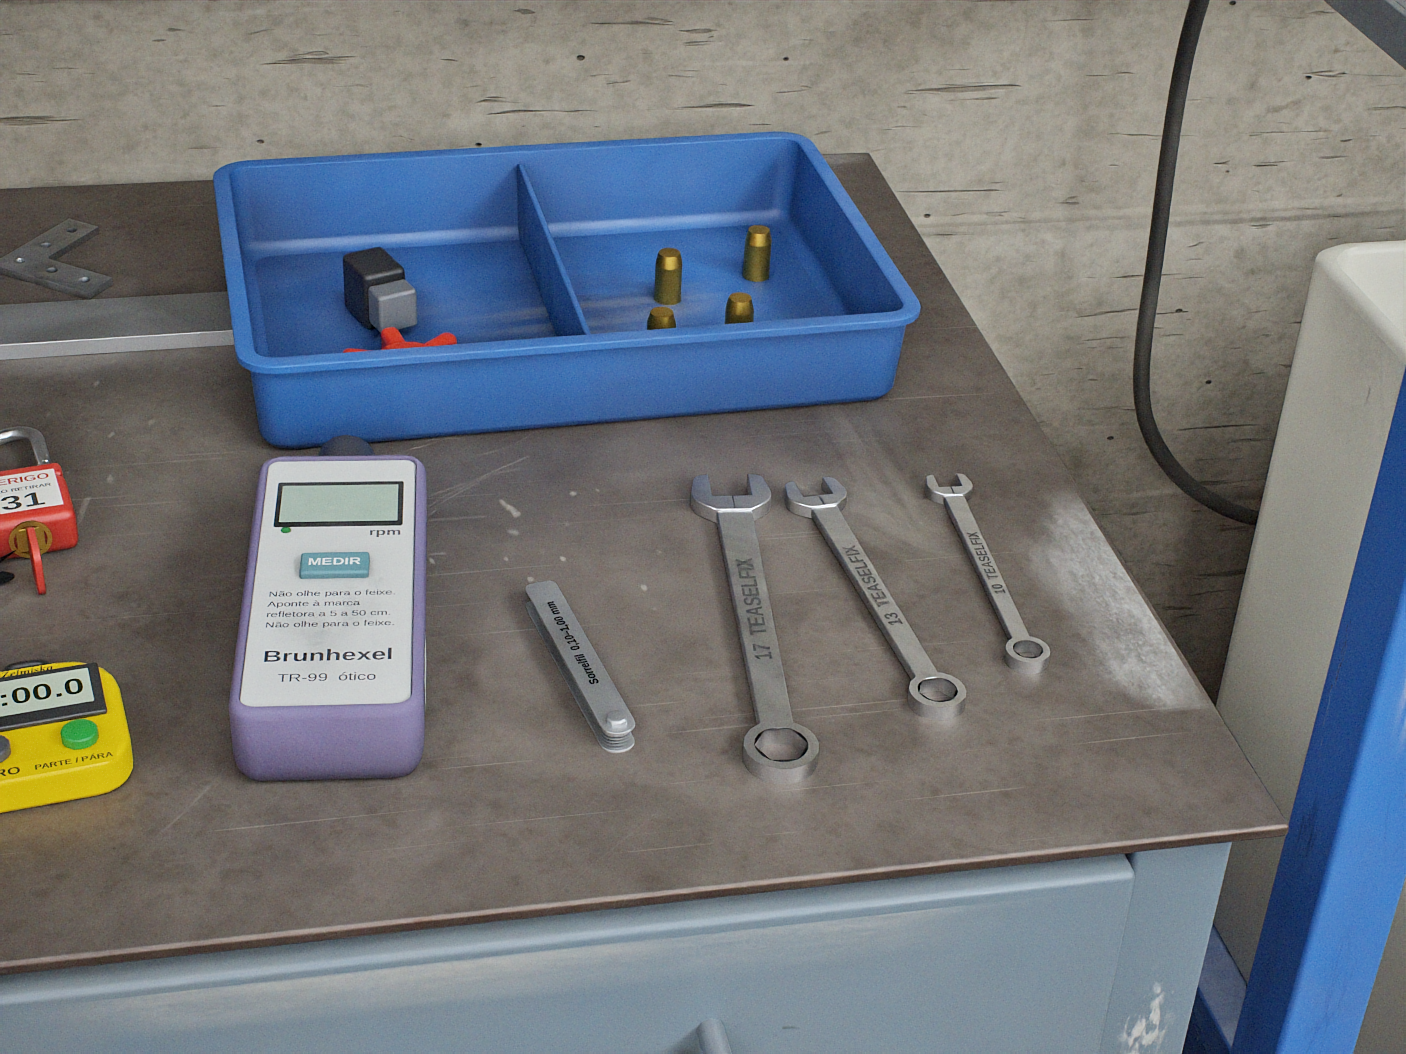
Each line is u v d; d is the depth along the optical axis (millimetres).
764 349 1003
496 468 975
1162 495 1487
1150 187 1351
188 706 828
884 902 784
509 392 984
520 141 1250
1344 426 1218
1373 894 962
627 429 1008
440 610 886
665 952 774
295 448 978
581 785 801
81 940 725
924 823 793
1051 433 1439
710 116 1265
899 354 1029
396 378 966
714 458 991
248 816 779
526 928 763
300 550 855
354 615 822
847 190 1232
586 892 755
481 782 800
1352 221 1395
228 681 841
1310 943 972
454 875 759
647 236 1164
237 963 743
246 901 743
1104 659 880
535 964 764
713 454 994
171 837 768
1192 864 825
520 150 1136
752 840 781
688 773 810
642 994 783
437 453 983
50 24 1159
